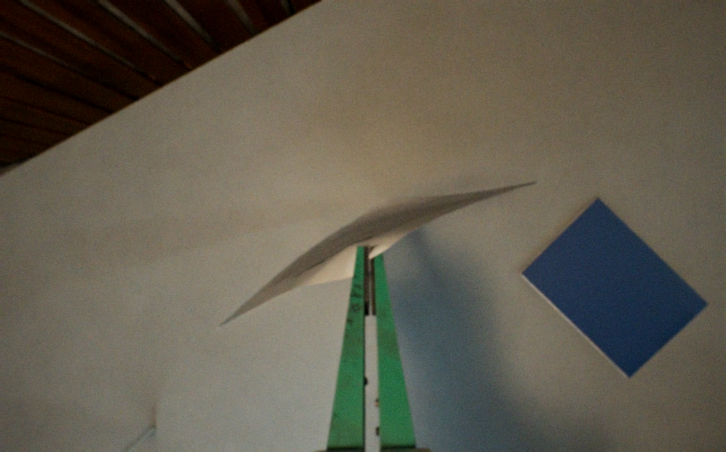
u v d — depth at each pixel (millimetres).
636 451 517
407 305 526
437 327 525
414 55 513
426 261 522
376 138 520
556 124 506
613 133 503
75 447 561
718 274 502
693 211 501
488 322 521
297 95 523
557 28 502
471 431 528
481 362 524
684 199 501
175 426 551
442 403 529
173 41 899
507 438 526
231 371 543
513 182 512
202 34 1392
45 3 689
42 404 561
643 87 499
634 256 496
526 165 510
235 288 538
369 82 517
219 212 536
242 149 530
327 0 516
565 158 507
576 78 503
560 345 517
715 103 494
